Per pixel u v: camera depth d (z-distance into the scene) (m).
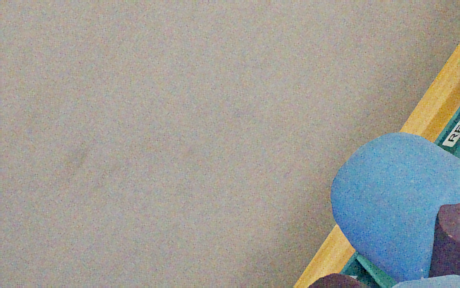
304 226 0.648
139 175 0.525
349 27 0.547
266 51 0.521
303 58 0.541
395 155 0.143
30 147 0.469
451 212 0.133
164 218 0.560
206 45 0.493
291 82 0.548
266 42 0.516
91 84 0.466
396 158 0.143
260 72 0.528
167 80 0.492
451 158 0.143
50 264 0.529
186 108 0.513
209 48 0.495
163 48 0.477
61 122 0.470
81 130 0.481
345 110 0.593
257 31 0.507
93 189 0.511
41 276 0.531
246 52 0.512
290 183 0.608
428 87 0.629
